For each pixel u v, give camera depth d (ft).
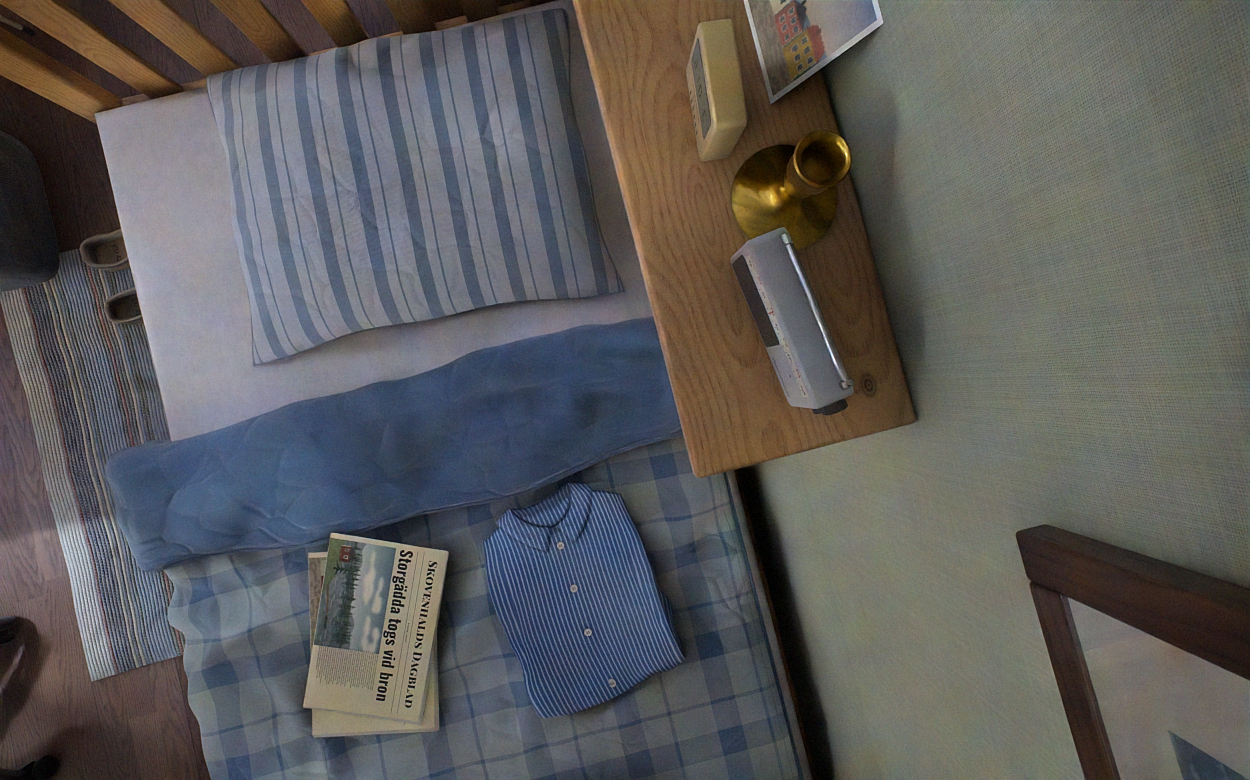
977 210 1.220
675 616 3.531
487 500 3.438
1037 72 0.997
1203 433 0.875
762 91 1.677
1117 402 1.004
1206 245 0.807
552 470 3.447
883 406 1.650
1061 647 1.188
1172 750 1.005
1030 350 1.171
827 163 1.445
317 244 3.276
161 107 3.667
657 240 1.663
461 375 3.368
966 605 1.656
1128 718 1.082
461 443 3.411
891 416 1.649
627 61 1.679
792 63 1.591
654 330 3.398
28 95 5.395
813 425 1.648
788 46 1.591
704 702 3.494
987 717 1.699
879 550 2.169
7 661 5.244
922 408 1.627
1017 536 1.236
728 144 1.553
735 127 1.450
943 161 1.286
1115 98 0.878
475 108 3.327
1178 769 1.004
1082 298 1.020
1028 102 1.030
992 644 1.575
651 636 3.342
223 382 3.625
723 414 1.649
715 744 3.487
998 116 1.103
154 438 5.290
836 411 1.440
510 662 3.514
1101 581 1.038
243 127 3.363
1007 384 1.262
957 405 1.461
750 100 1.676
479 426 3.405
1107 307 0.977
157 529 3.365
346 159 3.295
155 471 3.359
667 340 1.655
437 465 3.424
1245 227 0.758
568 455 3.436
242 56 5.409
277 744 3.492
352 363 3.622
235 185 3.381
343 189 3.291
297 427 3.363
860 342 1.656
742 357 1.654
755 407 1.650
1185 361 0.874
